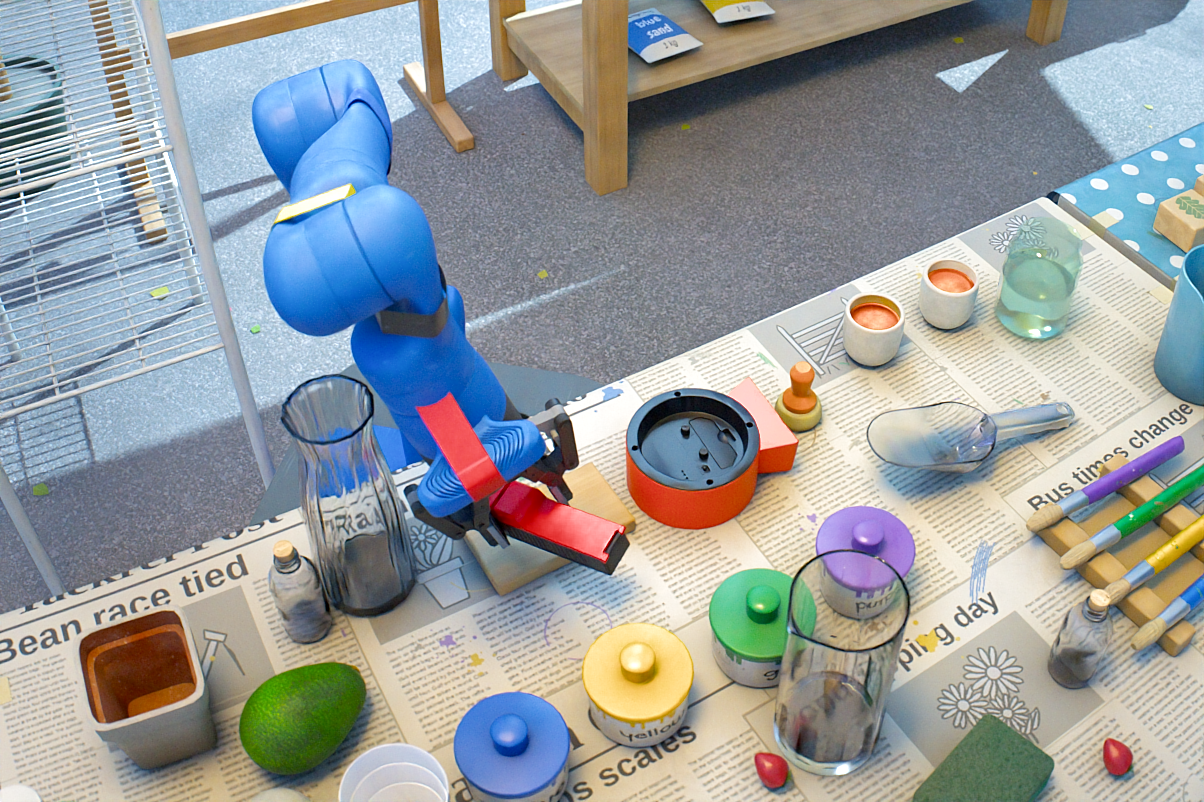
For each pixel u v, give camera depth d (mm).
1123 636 912
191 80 2676
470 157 2546
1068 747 822
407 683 811
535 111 2723
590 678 785
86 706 662
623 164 2476
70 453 1716
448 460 731
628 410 1079
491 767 715
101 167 1243
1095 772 804
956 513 1012
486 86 2791
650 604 902
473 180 2478
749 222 2455
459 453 734
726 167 2612
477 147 2580
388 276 668
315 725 716
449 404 738
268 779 723
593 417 1067
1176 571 965
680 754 792
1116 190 1458
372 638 839
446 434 734
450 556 916
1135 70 3158
